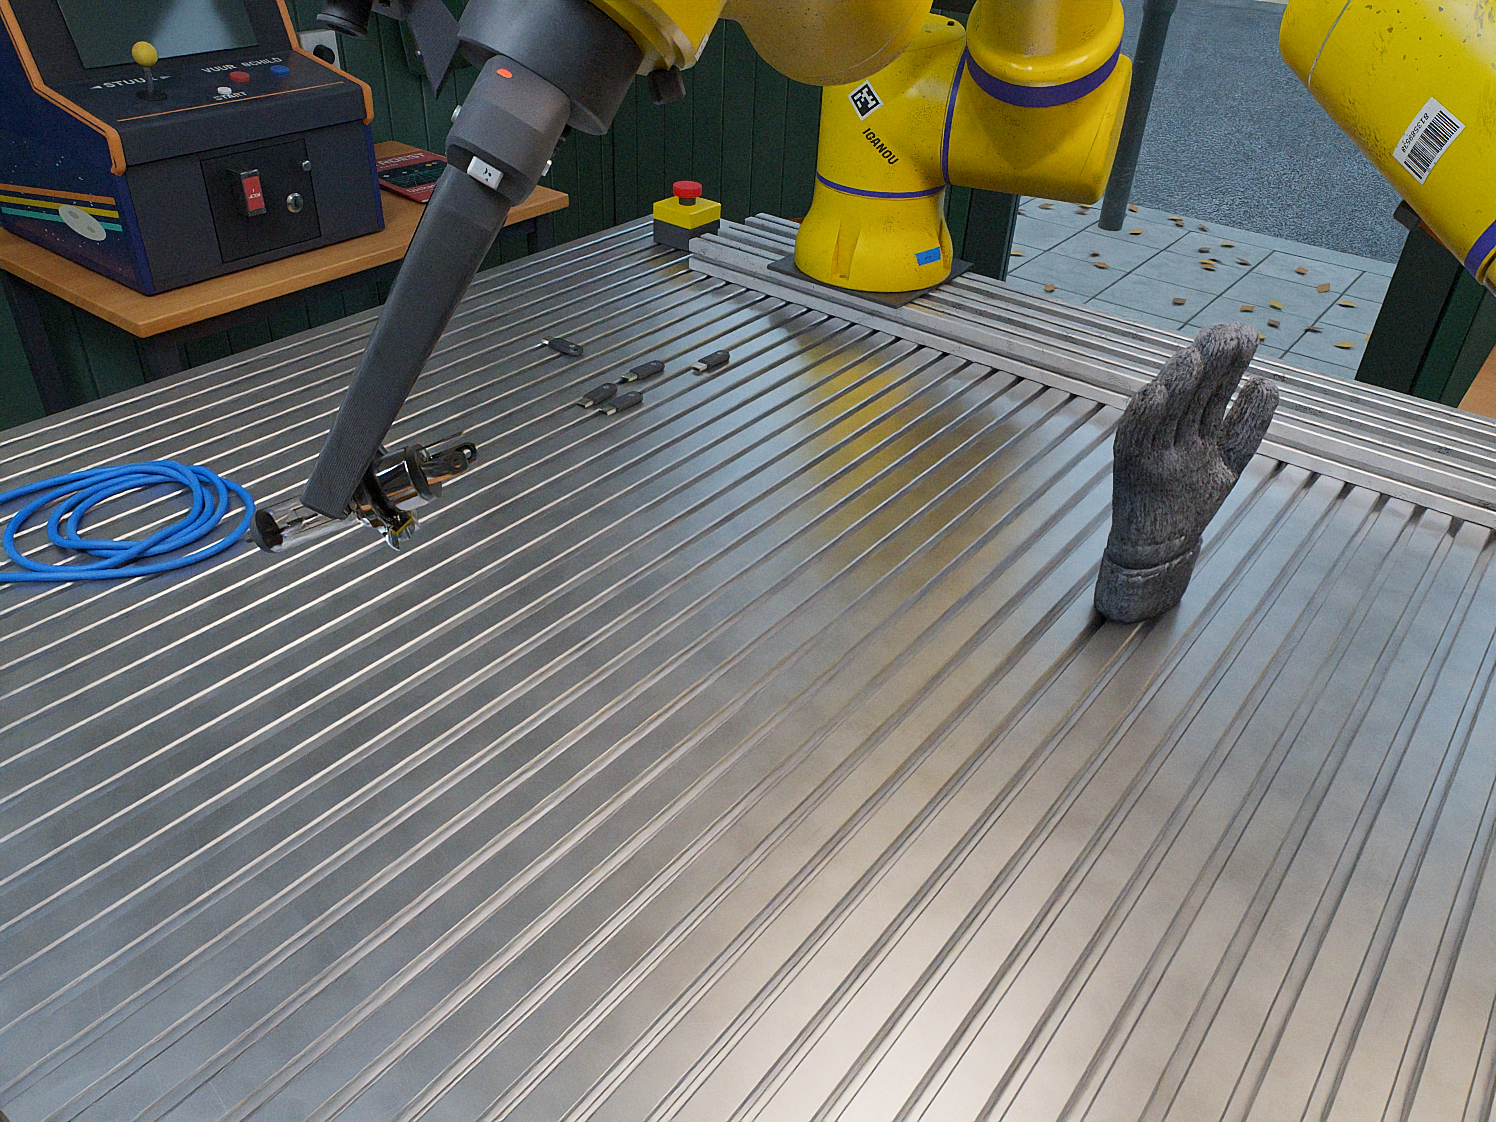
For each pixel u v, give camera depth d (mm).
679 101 3067
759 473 1136
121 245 1832
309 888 703
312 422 1187
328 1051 618
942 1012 652
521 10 388
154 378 1898
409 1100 596
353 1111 590
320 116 1967
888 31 553
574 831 750
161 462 1071
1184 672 912
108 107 1770
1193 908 736
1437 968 708
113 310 1819
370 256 2072
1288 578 1049
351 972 656
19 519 1001
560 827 751
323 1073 606
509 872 719
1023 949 704
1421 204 485
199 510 1026
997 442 1212
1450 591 1022
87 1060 607
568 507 1069
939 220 1432
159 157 1781
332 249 2080
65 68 1808
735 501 1091
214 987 645
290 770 781
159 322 1809
